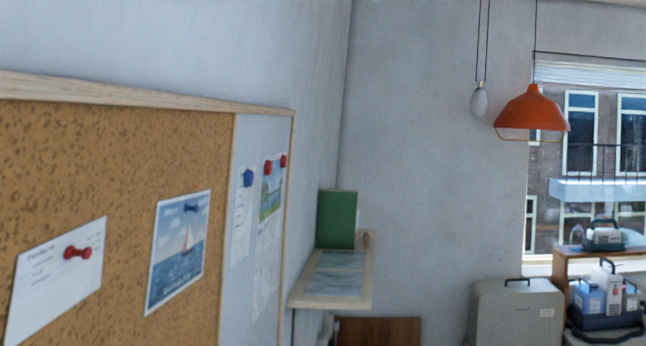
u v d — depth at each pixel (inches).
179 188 17.99
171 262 17.23
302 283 49.69
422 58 100.62
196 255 19.85
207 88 21.83
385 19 100.18
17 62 9.62
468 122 100.62
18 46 9.62
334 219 65.92
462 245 96.20
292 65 42.38
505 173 100.60
